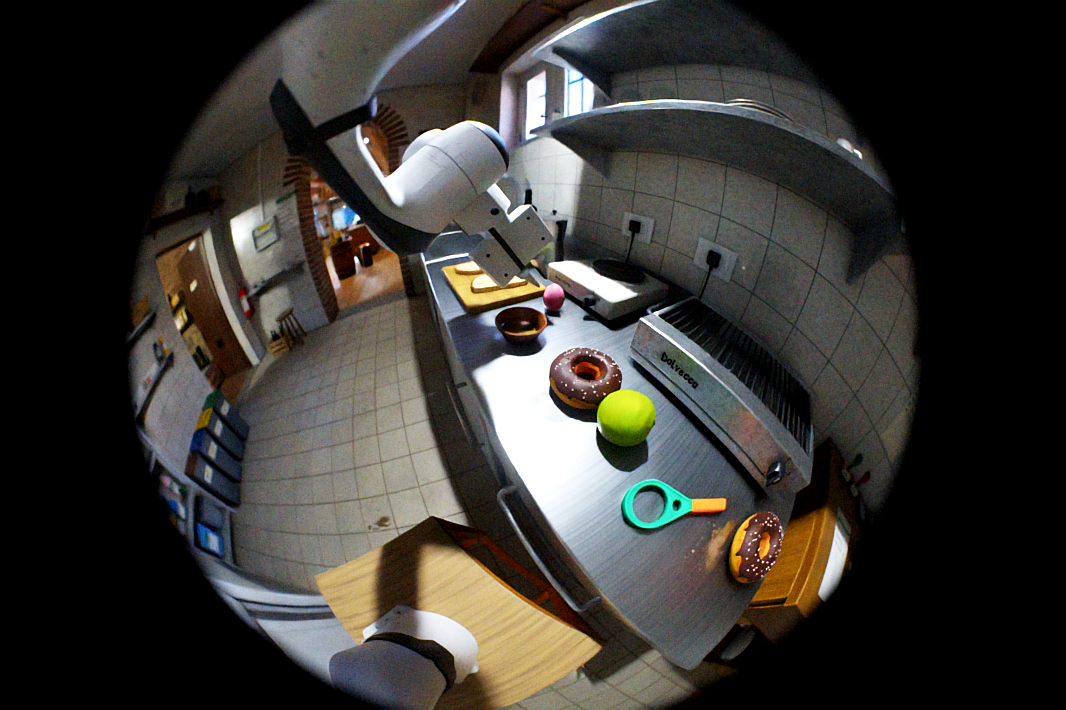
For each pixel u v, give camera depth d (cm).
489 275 35.4
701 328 39.4
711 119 11.4
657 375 29.7
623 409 20.5
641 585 8.5
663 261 55.1
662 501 16.3
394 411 120.6
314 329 188.2
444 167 15.2
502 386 30.7
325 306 185.8
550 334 40.8
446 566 19.8
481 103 108.3
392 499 75.5
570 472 20.7
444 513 75.8
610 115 25.5
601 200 67.1
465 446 107.9
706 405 21.9
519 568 49.3
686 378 24.8
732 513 11.4
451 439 110.5
